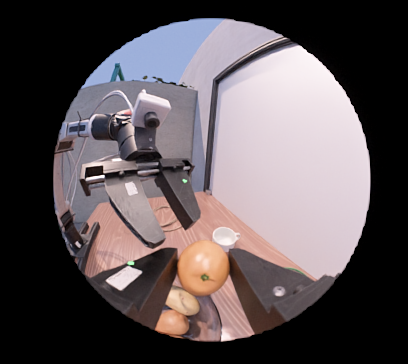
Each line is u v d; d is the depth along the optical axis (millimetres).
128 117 122
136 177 88
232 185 610
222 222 531
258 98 376
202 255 65
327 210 196
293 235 295
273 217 380
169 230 424
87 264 133
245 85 419
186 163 167
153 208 574
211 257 64
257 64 315
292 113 267
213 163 787
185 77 1879
